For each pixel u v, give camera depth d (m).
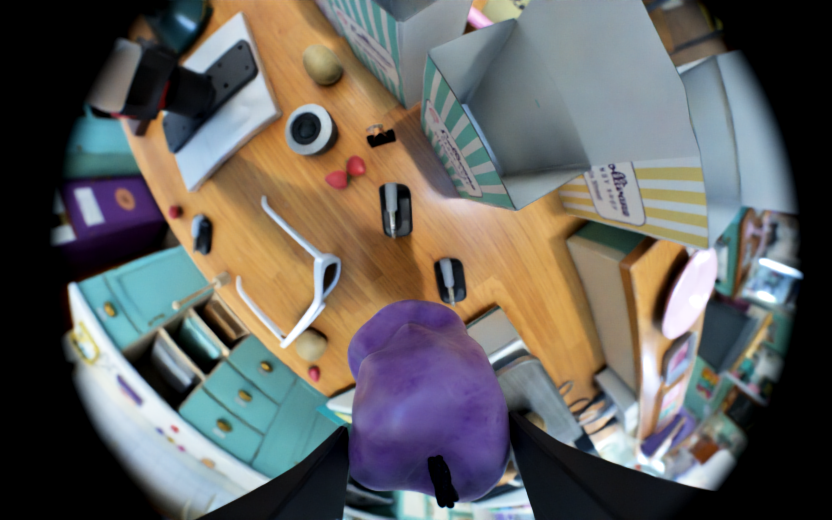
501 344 0.236
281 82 0.209
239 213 0.256
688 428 1.521
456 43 0.093
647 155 0.070
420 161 0.252
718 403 0.861
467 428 0.058
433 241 0.282
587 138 0.101
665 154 0.060
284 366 1.310
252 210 0.257
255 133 0.221
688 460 1.318
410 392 0.062
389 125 0.237
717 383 0.850
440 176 0.258
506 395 0.225
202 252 0.259
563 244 0.291
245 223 0.261
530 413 0.229
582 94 0.085
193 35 0.148
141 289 0.664
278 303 0.300
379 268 0.290
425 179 0.259
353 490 0.960
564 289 0.314
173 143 0.190
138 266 0.685
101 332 0.375
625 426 0.299
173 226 0.252
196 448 0.577
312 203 0.260
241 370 1.005
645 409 0.263
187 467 0.560
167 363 0.683
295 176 0.248
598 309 0.299
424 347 0.083
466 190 0.210
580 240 0.265
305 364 0.338
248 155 0.234
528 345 0.343
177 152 0.202
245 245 0.271
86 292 0.363
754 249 0.539
